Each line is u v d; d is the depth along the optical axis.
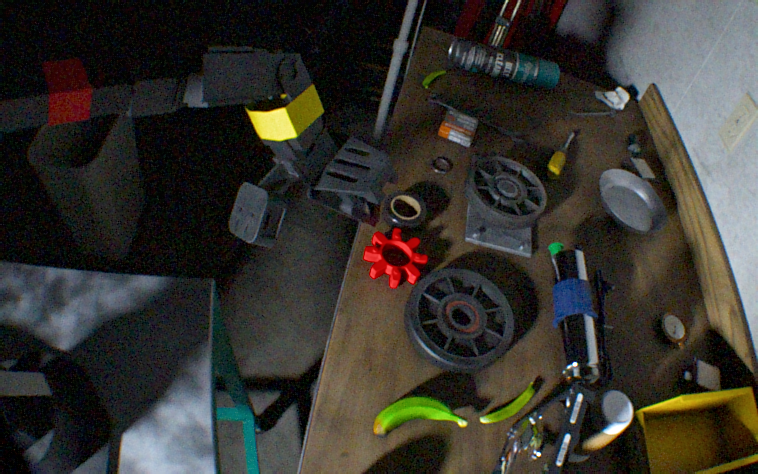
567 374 0.504
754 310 0.596
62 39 1.861
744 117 0.723
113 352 0.409
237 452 1.026
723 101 0.807
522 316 0.580
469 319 0.542
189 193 1.555
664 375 0.573
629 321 0.626
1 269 0.385
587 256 0.691
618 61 1.372
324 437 0.401
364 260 0.566
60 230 1.215
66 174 0.908
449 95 0.873
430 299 0.535
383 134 2.060
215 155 1.383
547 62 0.965
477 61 0.916
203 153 1.706
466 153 0.769
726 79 0.807
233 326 1.288
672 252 0.765
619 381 0.549
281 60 0.334
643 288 0.681
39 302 0.393
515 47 2.245
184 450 0.374
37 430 0.246
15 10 1.884
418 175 0.699
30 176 1.277
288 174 0.392
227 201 1.524
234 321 1.300
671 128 0.954
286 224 1.621
